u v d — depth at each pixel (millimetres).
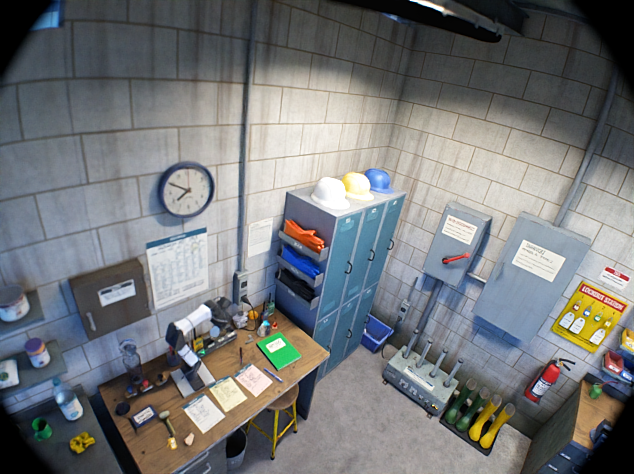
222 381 1764
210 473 1640
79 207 1180
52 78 921
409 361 2921
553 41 1733
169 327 1485
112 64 1047
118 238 1362
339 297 2340
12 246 1035
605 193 1778
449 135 2401
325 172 2283
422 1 843
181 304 1812
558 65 1762
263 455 2200
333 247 1938
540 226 1982
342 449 2326
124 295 1410
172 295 1729
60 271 1218
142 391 1599
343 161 2390
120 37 1022
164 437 1422
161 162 1365
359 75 2088
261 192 1899
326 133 2104
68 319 1324
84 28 920
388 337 3402
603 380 1999
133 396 1576
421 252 2852
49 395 1375
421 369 2852
